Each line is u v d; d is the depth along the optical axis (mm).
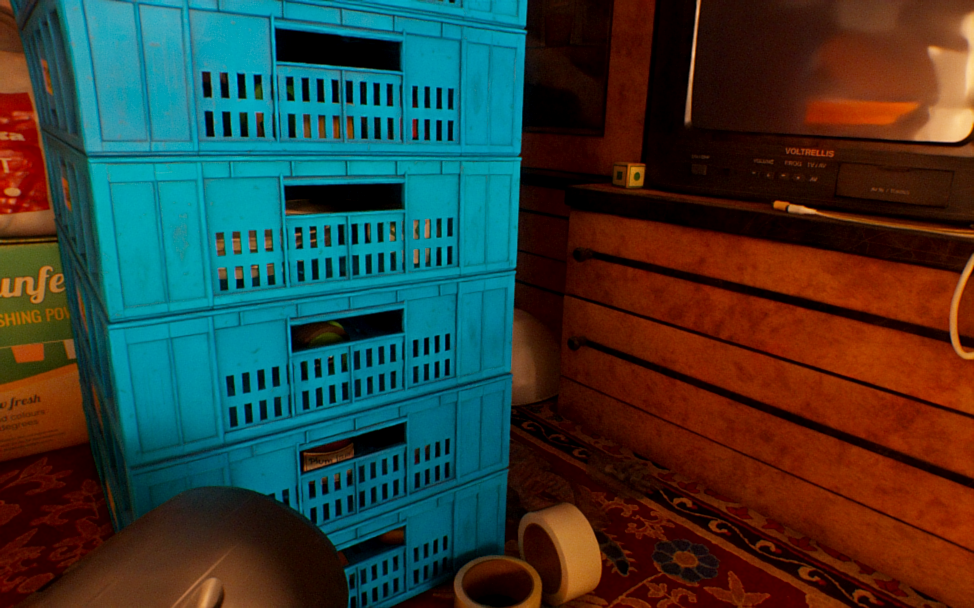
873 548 858
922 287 765
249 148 531
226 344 563
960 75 814
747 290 930
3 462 1026
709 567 854
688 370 1032
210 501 338
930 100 838
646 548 888
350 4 553
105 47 455
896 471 819
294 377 609
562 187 1434
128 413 522
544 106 2000
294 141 555
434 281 674
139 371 522
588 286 1163
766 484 964
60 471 1005
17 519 889
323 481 713
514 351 1311
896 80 856
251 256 558
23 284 984
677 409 1059
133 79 470
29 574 789
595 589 805
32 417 1034
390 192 932
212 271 541
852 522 874
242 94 731
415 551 861
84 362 885
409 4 586
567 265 1194
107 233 482
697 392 1025
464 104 644
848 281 828
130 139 478
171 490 559
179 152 501
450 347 713
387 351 665
